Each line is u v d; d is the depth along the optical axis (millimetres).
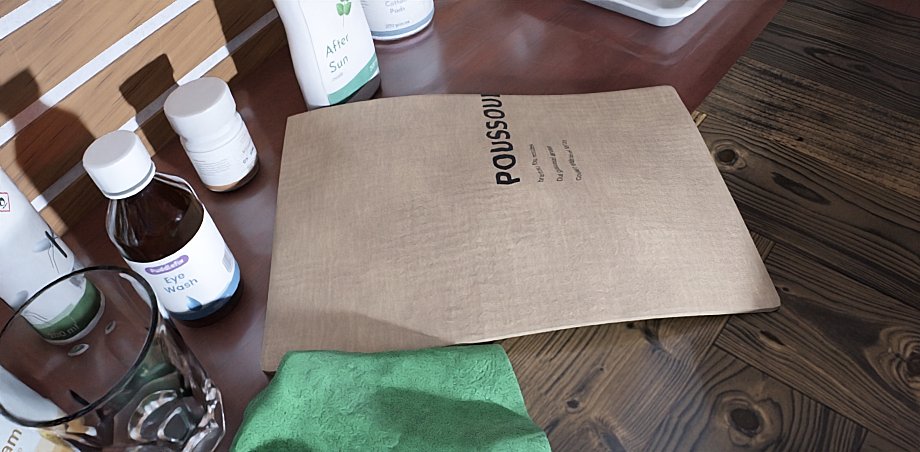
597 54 519
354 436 297
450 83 512
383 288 364
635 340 339
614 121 447
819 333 328
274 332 362
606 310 333
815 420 296
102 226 445
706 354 328
